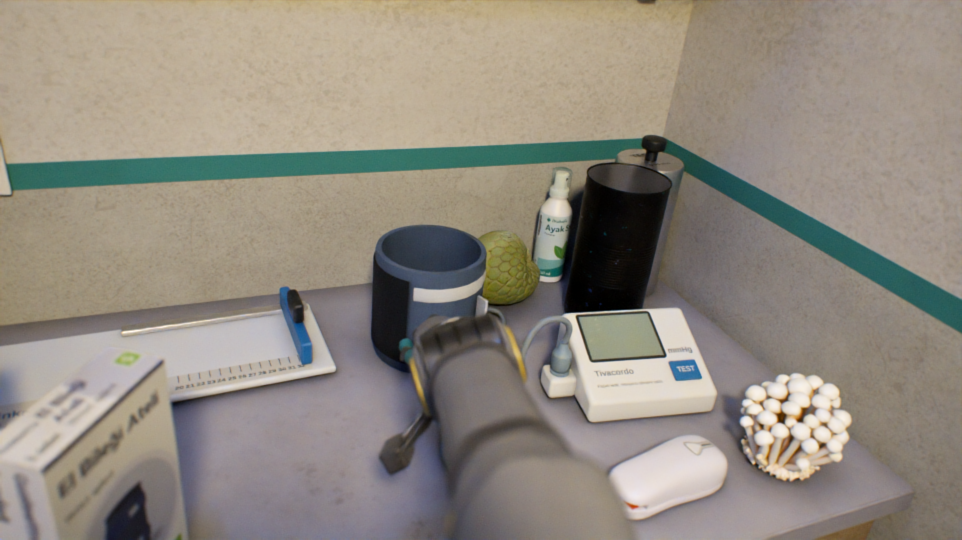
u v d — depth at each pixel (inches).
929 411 28.05
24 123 28.81
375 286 30.98
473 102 35.83
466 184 37.84
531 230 40.90
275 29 30.77
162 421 18.54
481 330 17.83
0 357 29.24
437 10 33.04
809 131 32.00
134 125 30.40
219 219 33.63
